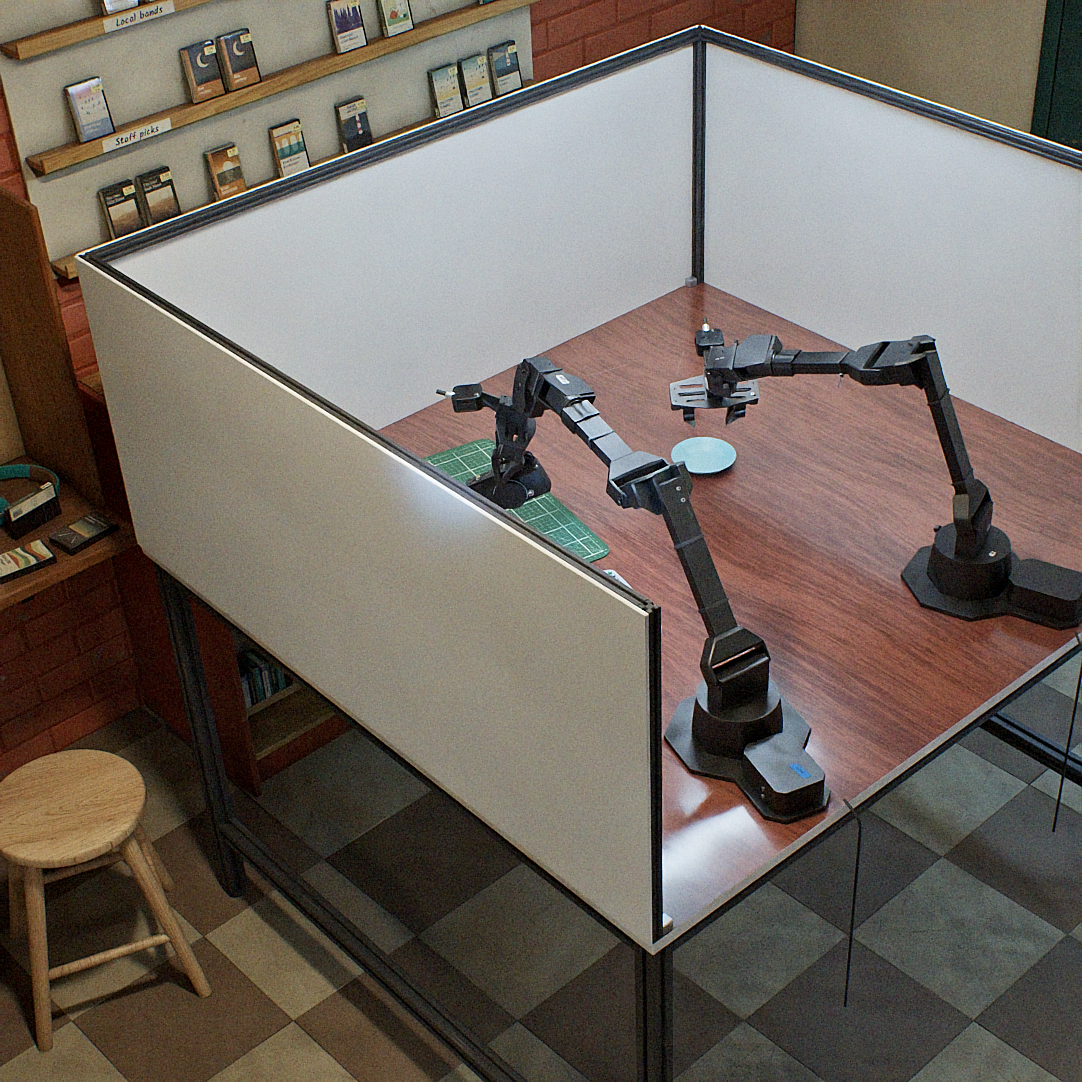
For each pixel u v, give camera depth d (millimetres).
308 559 2691
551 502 3254
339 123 3856
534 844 2536
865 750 2704
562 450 3396
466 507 2273
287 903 3702
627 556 3119
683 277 3891
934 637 2913
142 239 2910
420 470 2334
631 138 3597
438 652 2503
